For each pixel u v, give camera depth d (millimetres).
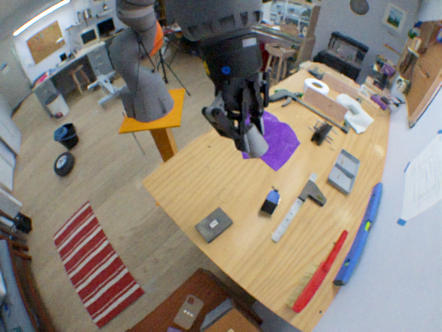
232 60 170
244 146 274
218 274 1169
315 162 668
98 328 806
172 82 2519
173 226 1357
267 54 2366
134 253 1211
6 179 1276
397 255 277
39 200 1357
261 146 288
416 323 96
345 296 360
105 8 2051
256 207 565
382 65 1037
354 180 596
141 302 1005
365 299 276
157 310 577
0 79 1803
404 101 733
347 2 1276
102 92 2484
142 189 1524
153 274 1137
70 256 1101
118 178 1577
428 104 397
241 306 608
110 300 967
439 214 197
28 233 1115
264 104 274
